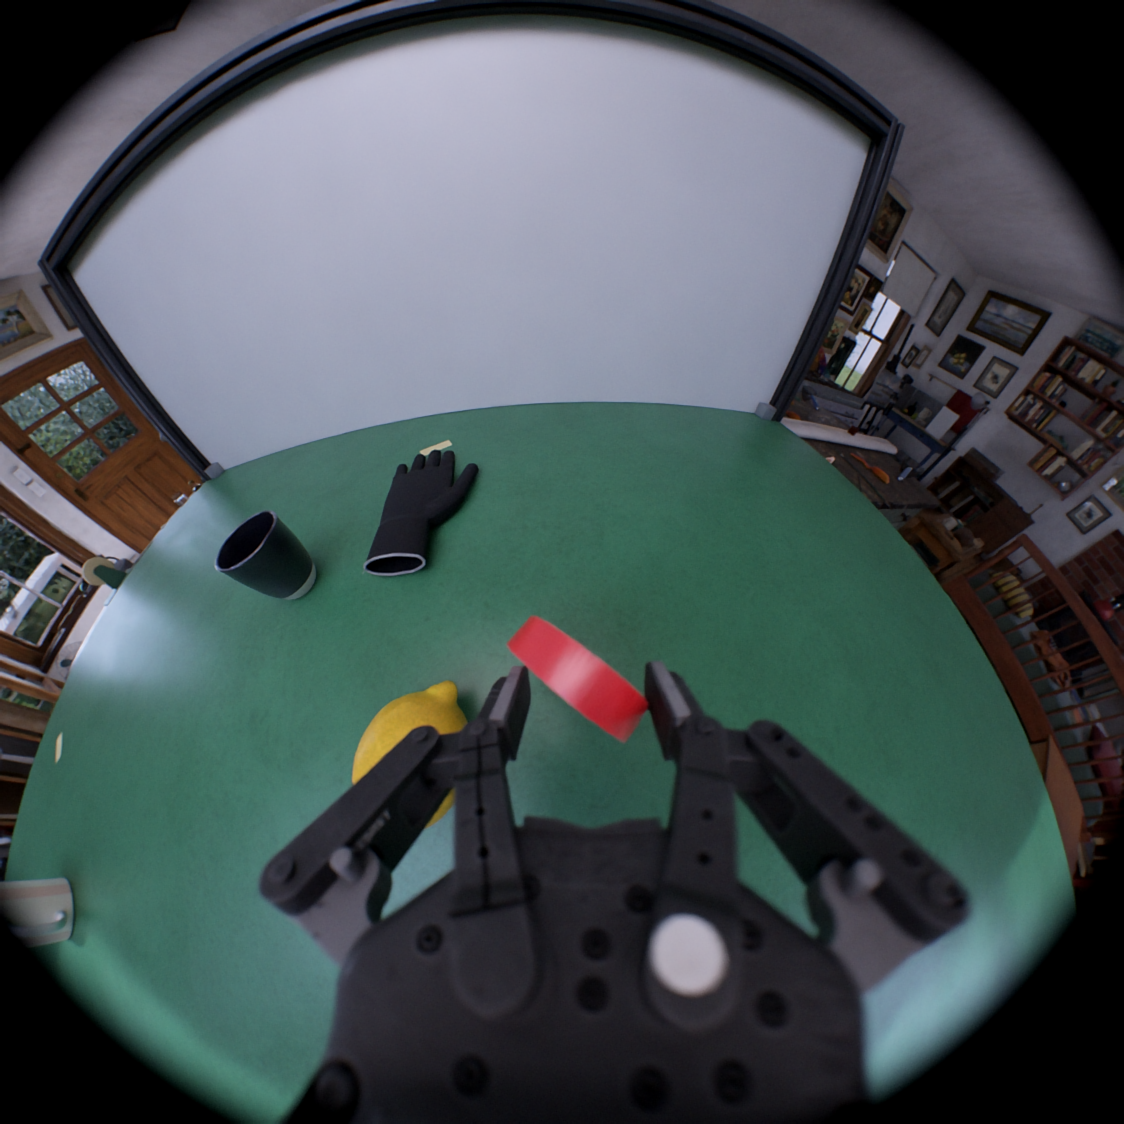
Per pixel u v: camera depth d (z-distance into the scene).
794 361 0.413
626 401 0.540
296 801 0.123
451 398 0.505
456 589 0.251
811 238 0.213
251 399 0.394
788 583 0.236
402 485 0.321
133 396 0.237
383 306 0.335
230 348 0.296
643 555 0.270
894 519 0.626
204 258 0.157
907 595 0.203
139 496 1.074
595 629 0.221
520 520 0.307
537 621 0.108
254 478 0.442
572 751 0.161
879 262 0.792
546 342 0.430
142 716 0.124
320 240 0.220
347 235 0.228
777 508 0.314
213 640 0.202
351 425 0.512
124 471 0.915
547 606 0.237
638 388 0.514
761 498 0.328
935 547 0.842
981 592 0.548
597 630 0.221
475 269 0.314
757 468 0.379
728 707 0.169
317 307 0.303
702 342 0.421
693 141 0.142
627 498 0.327
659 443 0.420
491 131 0.147
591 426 0.458
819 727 0.143
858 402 1.241
